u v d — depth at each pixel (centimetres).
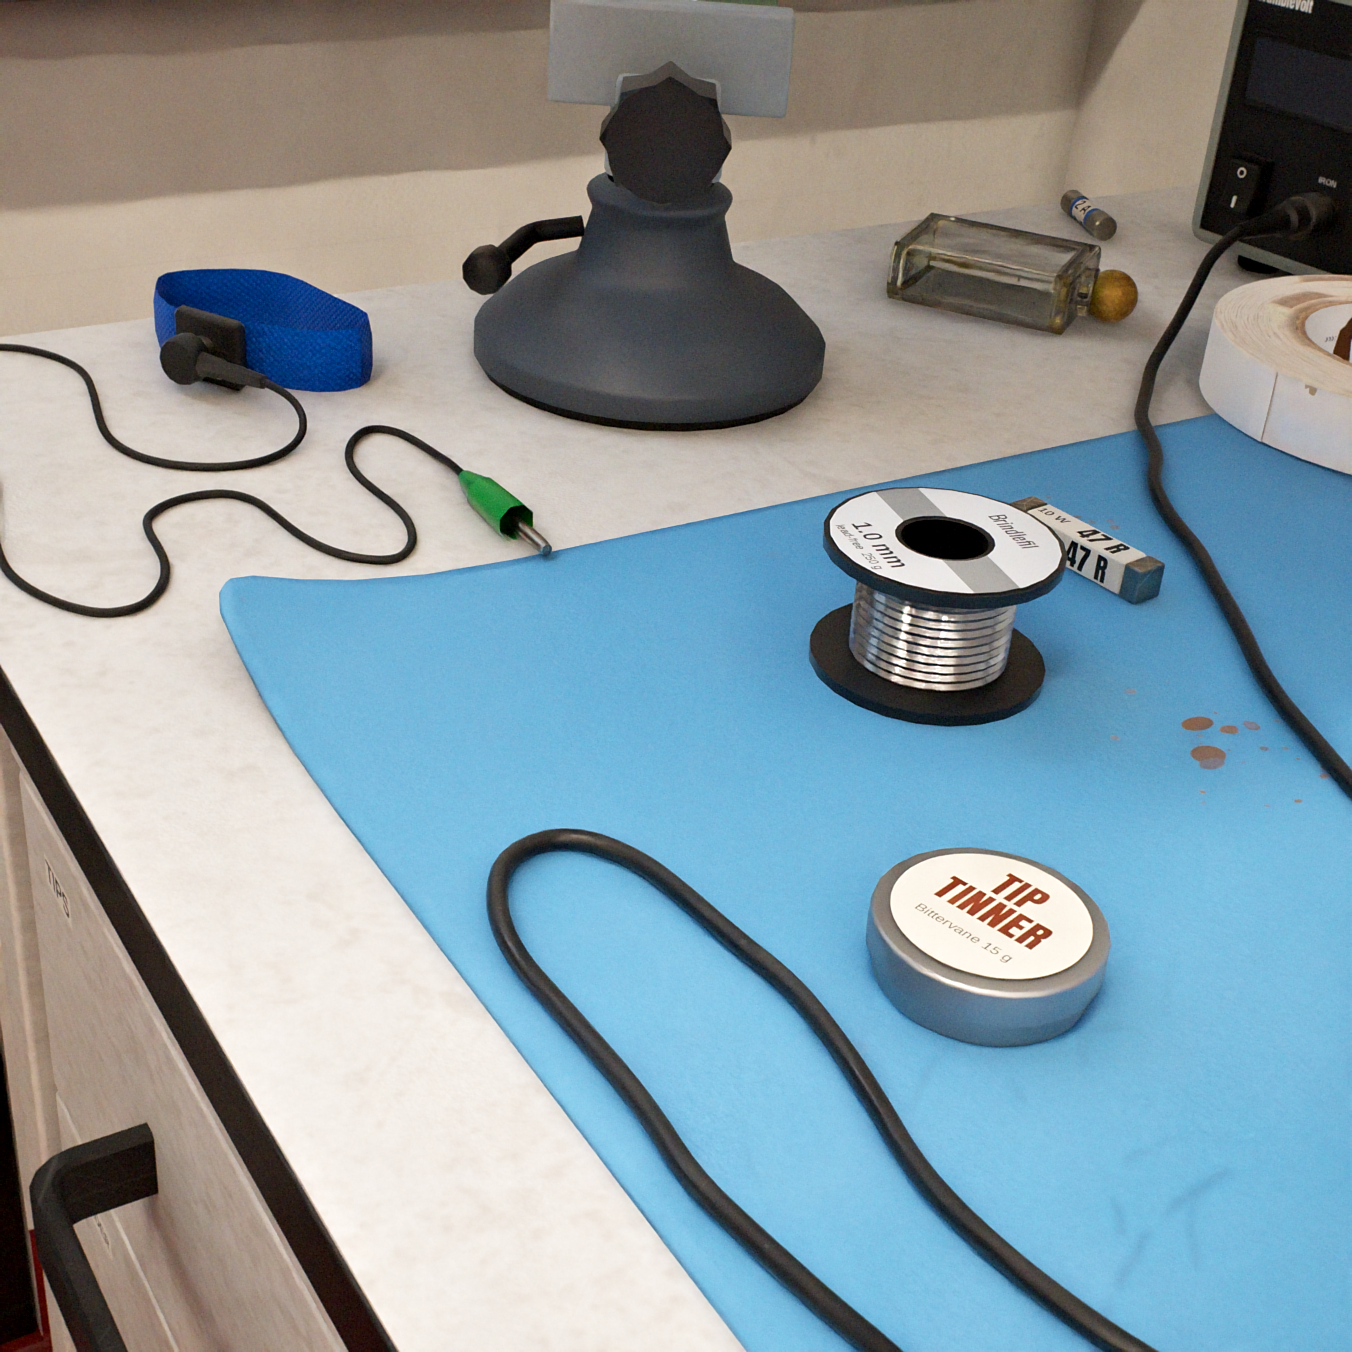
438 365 62.7
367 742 42.7
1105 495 56.9
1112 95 133.2
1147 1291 30.6
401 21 107.1
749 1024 35.4
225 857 39.1
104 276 104.9
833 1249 30.9
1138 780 43.5
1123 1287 30.6
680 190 49.7
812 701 45.6
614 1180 32.1
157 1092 56.2
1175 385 65.6
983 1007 34.7
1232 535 55.1
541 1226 31.1
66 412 57.4
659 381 58.5
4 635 46.0
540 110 114.2
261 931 37.1
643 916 38.0
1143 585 50.7
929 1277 30.5
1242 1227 31.9
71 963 63.6
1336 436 59.1
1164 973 37.6
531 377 59.5
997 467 58.1
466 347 64.2
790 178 126.0
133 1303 66.7
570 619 48.2
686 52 53.7
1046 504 53.8
